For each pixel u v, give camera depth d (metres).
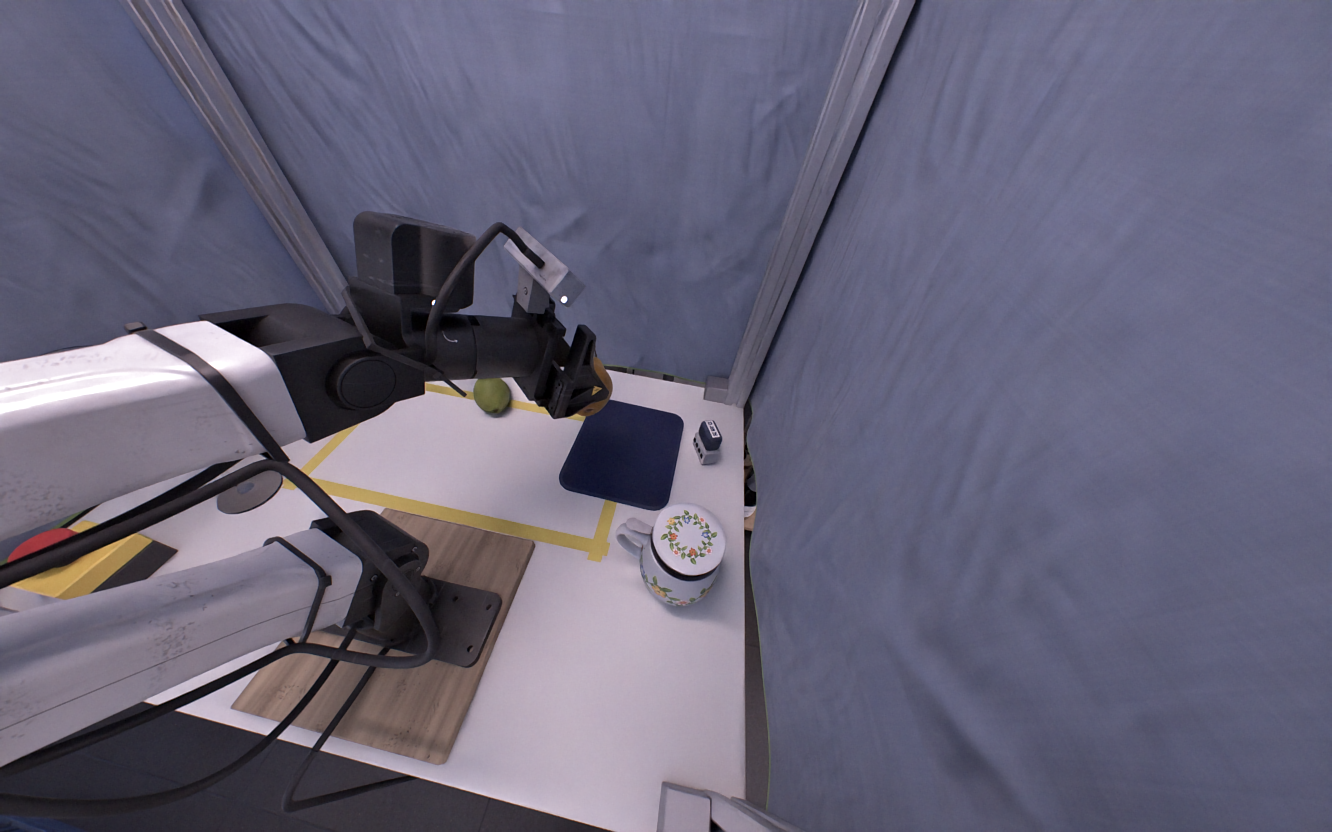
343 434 0.555
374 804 0.872
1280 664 0.082
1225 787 0.088
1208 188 0.105
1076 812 0.115
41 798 0.166
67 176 0.395
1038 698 0.129
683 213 0.496
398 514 0.458
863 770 0.214
